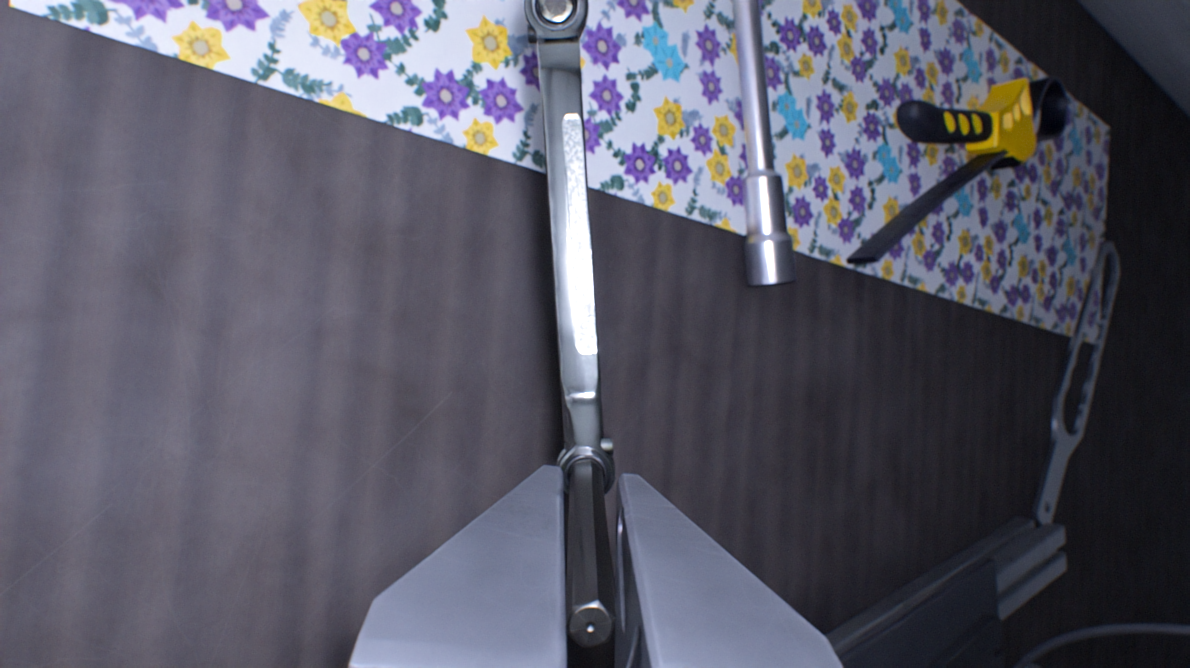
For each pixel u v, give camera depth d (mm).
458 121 327
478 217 335
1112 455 835
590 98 373
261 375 278
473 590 107
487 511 130
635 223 393
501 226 342
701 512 425
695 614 108
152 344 256
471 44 331
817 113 489
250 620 276
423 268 318
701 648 101
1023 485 691
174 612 261
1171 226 963
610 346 383
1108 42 819
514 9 345
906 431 563
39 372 237
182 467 262
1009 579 581
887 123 542
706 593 114
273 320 281
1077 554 773
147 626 256
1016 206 676
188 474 263
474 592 106
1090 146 786
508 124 343
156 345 257
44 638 238
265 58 278
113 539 250
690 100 416
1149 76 905
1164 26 798
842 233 508
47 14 237
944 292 595
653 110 399
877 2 533
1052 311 727
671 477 410
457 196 328
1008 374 670
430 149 320
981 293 635
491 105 337
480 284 336
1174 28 800
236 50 271
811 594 490
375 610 100
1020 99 630
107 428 248
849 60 512
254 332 277
